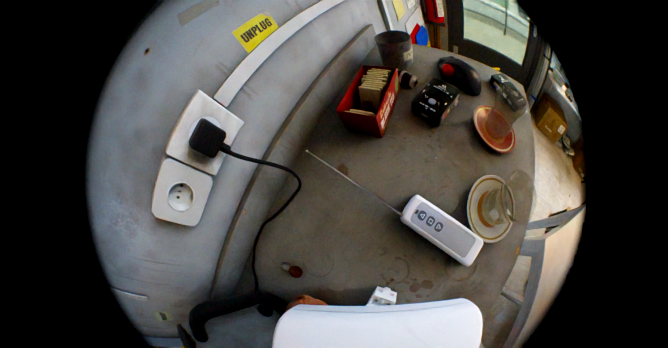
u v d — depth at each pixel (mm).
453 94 225
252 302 166
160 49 58
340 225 266
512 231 141
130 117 64
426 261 197
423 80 288
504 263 132
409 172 249
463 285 156
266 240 312
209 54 128
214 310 108
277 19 171
